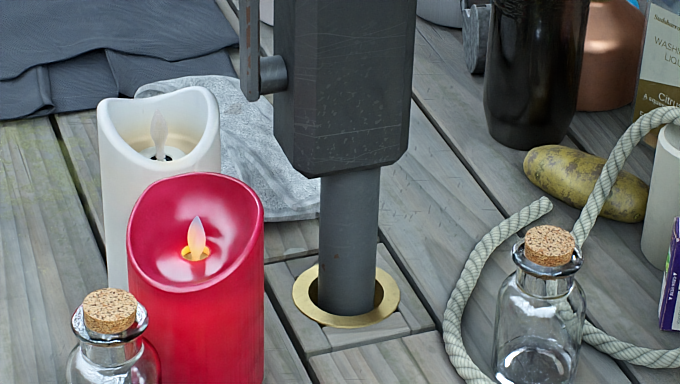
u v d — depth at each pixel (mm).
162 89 1153
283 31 893
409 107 926
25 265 1035
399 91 906
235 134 1120
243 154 1105
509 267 1047
